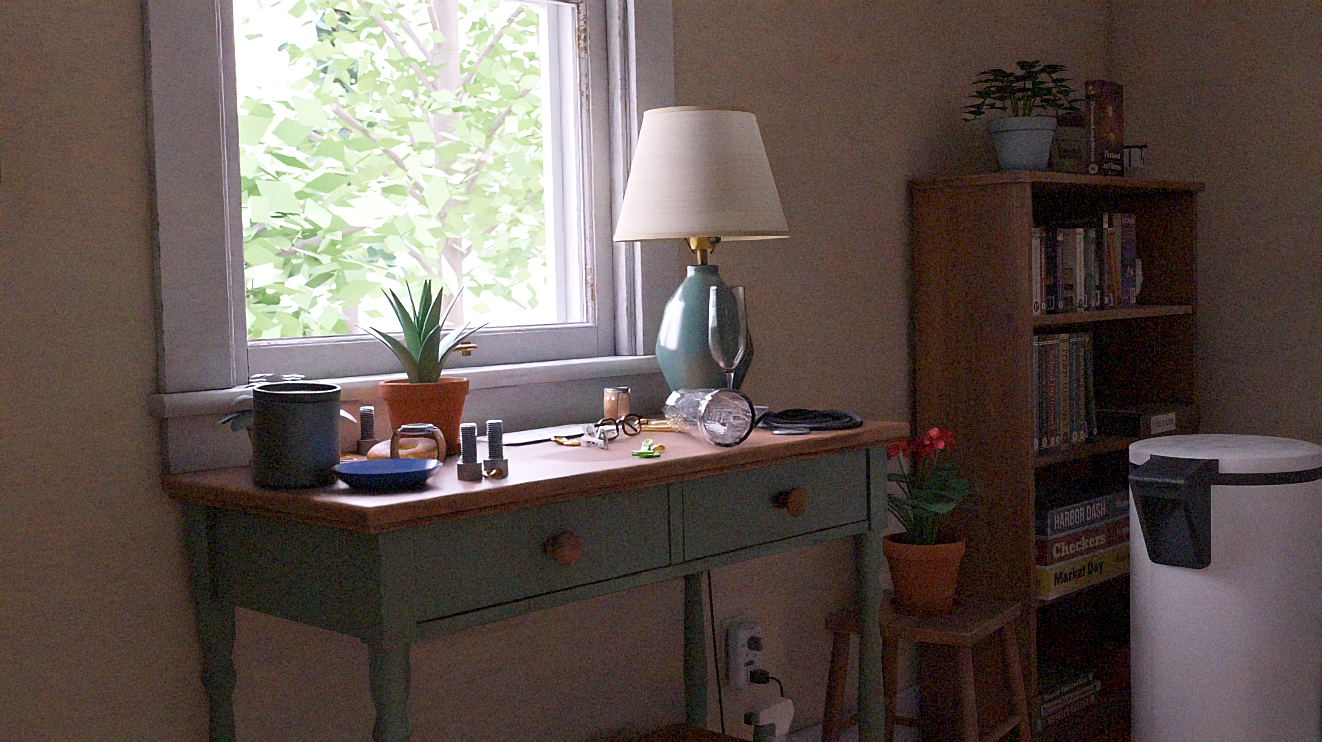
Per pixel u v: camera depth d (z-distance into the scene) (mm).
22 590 1765
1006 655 2788
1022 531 2924
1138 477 2628
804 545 2130
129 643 1864
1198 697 2668
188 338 1894
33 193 1763
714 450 1967
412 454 1856
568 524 1795
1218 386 3570
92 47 1812
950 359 3015
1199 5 3545
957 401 3010
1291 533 2627
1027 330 2890
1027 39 3423
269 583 1770
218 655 1869
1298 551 2635
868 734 2274
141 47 1858
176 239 1879
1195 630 2664
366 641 1616
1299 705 2653
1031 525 2913
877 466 2250
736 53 2682
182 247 1885
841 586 2949
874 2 2985
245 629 1983
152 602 1885
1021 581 2933
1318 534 2670
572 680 2421
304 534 1711
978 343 2967
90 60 1810
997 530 2963
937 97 3158
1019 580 2936
